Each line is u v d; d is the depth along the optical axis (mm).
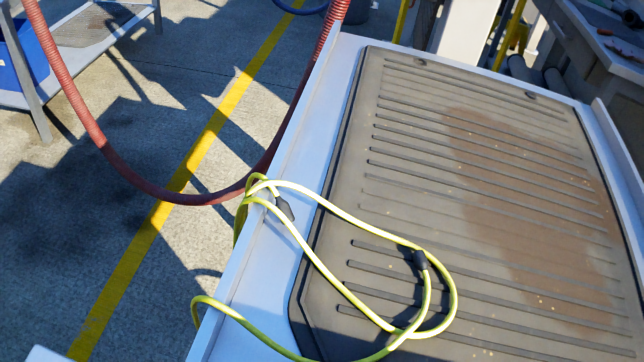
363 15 2843
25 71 1564
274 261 404
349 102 579
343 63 665
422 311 356
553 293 379
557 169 516
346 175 479
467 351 341
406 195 464
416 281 385
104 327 1289
